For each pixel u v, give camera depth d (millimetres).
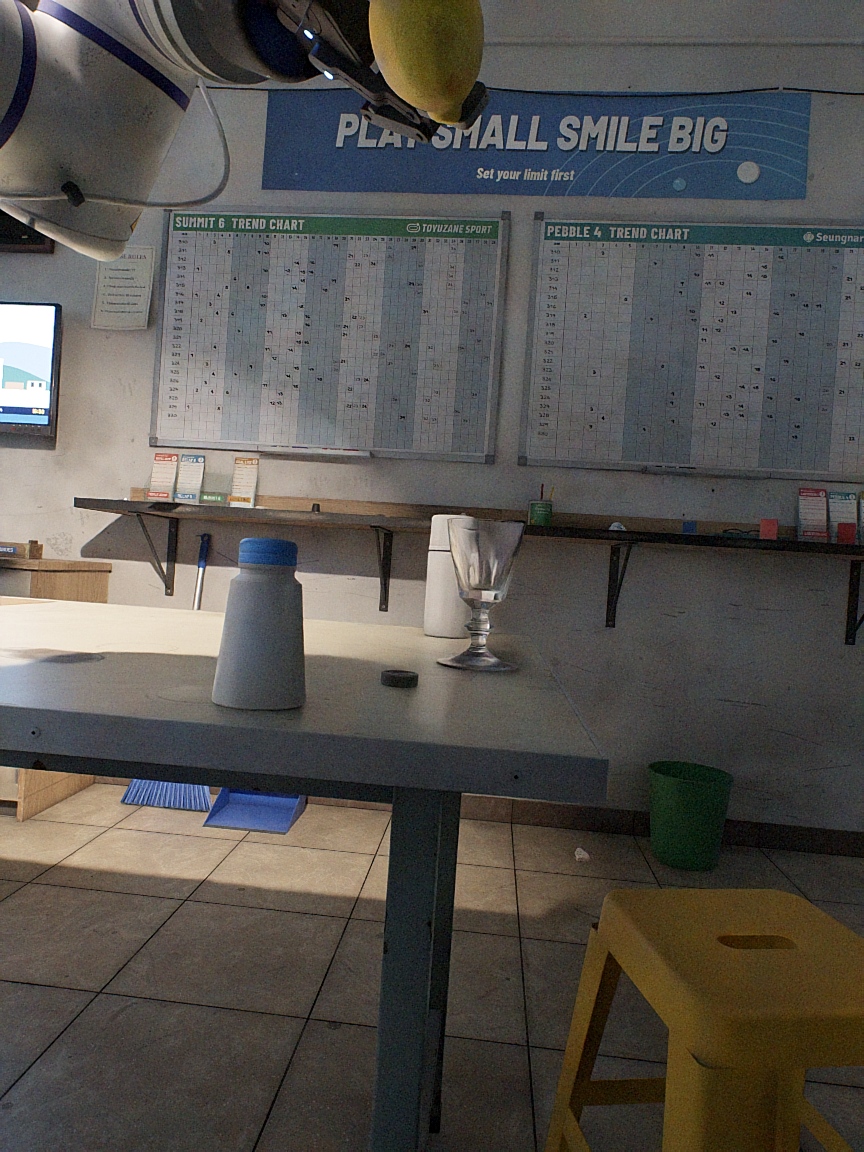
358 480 2577
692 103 2465
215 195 536
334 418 2567
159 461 2616
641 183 2481
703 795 2180
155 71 482
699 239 2451
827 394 2416
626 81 2486
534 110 2513
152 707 464
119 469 2657
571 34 2502
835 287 2412
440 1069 1116
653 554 2485
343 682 610
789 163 2434
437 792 493
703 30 2462
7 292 2693
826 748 2437
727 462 2446
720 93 2448
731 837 2456
